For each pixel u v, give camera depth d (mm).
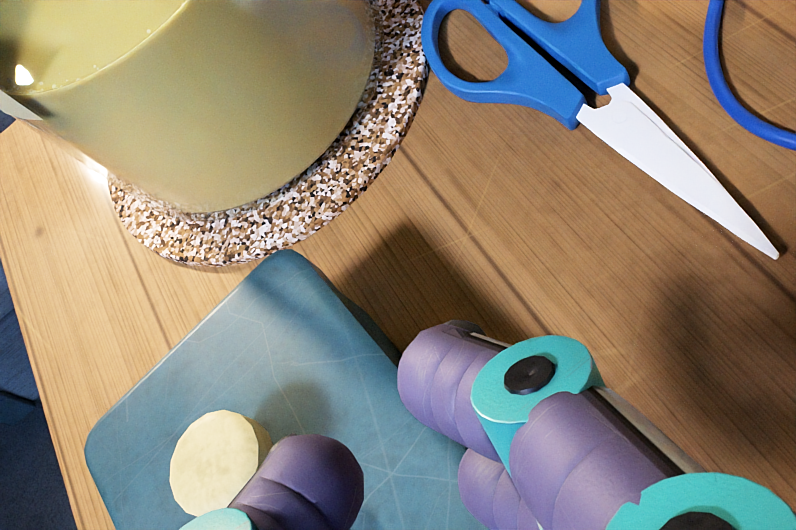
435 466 163
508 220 229
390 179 254
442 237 237
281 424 182
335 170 259
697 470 67
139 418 200
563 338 87
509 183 234
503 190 234
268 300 198
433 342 98
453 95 257
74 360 280
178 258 274
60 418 272
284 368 188
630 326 202
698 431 186
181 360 202
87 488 255
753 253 197
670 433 188
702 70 223
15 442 1518
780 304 189
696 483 63
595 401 77
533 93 234
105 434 203
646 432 72
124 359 271
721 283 197
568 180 226
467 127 249
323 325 188
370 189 255
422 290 232
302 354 187
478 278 226
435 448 164
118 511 192
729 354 189
